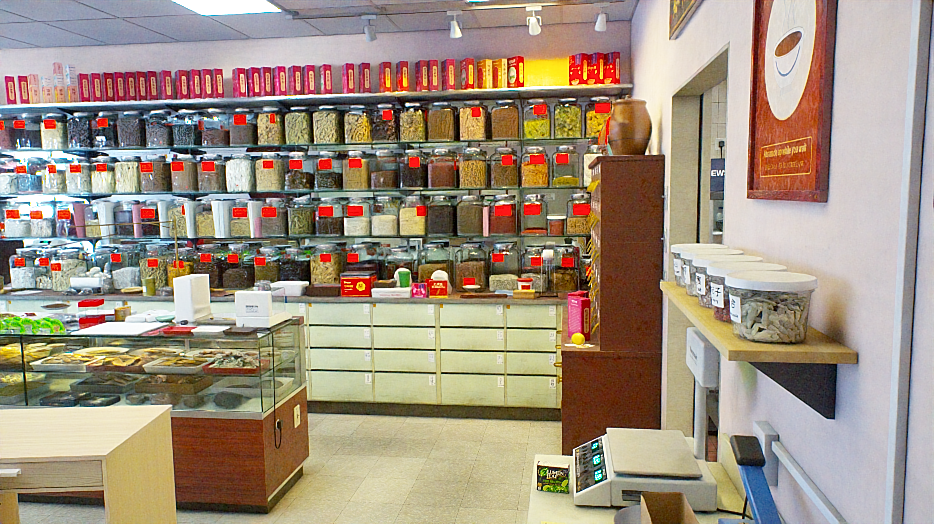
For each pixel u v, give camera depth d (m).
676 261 1.793
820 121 1.191
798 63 1.335
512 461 4.077
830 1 1.162
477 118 4.832
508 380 4.728
